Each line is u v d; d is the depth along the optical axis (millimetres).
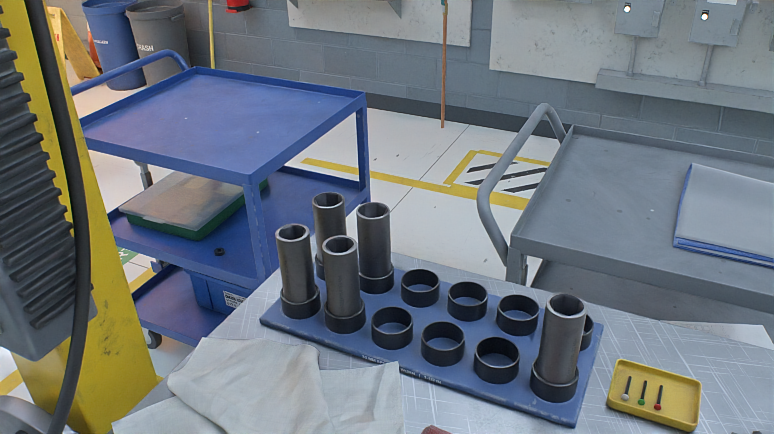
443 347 962
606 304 1647
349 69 4124
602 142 1715
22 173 644
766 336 1525
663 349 962
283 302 1020
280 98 2050
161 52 2200
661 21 3139
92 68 4690
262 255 1659
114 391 1021
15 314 673
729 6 2868
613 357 951
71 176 675
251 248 1907
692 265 1227
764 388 888
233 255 1878
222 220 2032
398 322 1011
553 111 1732
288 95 2072
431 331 969
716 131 3300
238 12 4094
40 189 668
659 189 1487
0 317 688
